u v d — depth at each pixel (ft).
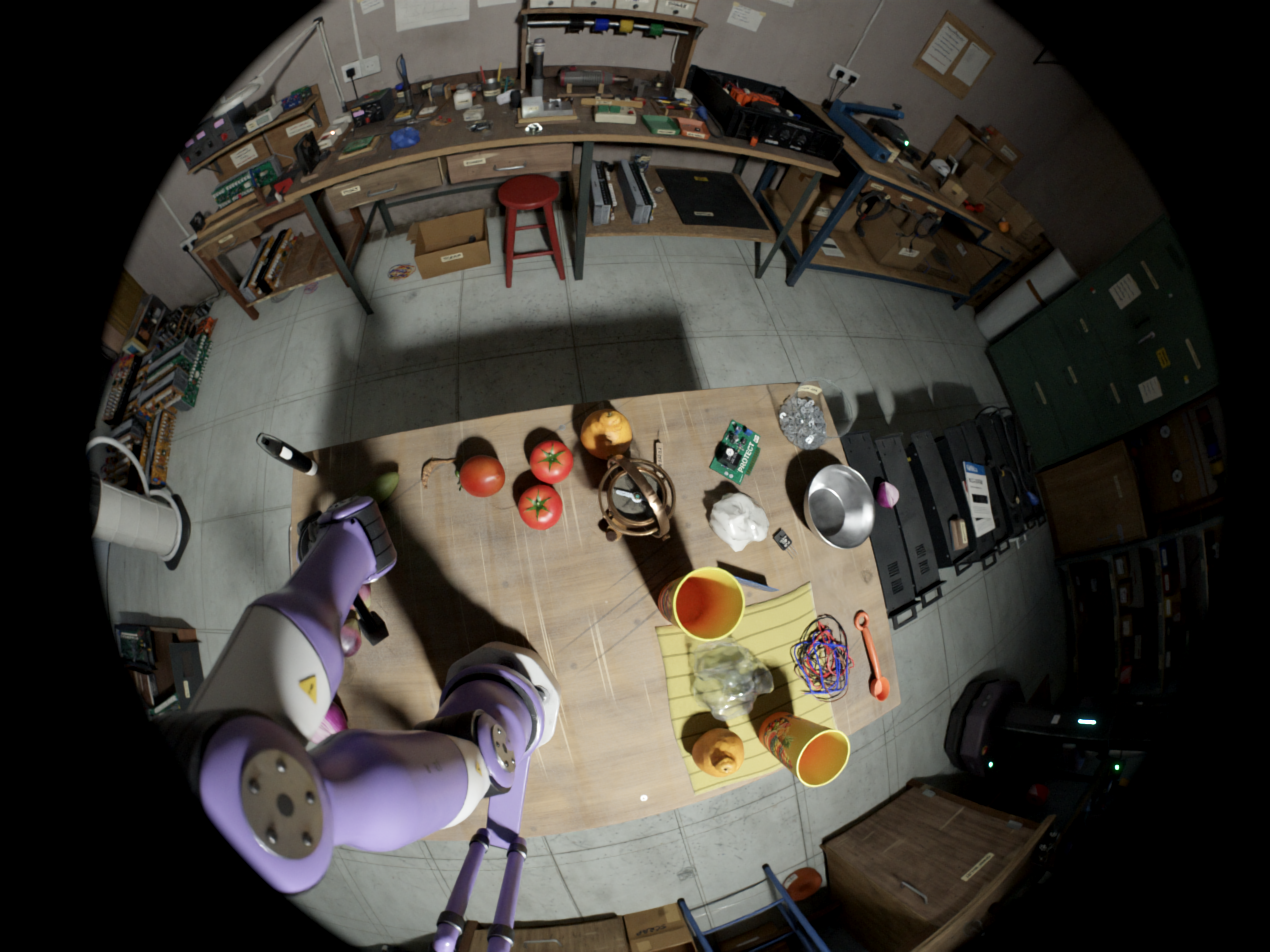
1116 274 3.416
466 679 1.099
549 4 2.049
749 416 2.034
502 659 1.298
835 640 1.739
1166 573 2.943
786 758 1.217
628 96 3.230
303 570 0.453
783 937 2.241
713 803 3.550
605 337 5.236
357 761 0.327
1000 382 7.342
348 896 1.776
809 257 5.643
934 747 4.206
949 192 4.203
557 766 1.316
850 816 3.668
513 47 2.957
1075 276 4.731
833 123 4.192
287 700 0.249
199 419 3.376
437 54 2.631
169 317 2.907
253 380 3.852
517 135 2.841
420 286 4.932
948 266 6.909
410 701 1.266
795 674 1.644
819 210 5.871
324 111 2.513
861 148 3.995
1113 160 2.555
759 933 2.645
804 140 3.516
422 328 4.726
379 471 1.551
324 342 4.326
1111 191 3.078
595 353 5.117
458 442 1.680
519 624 1.495
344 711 1.154
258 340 4.038
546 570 1.593
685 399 1.987
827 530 1.915
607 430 1.606
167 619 2.289
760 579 1.768
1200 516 2.300
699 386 5.274
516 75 3.377
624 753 1.393
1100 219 3.763
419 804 0.359
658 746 1.430
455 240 5.317
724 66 3.834
